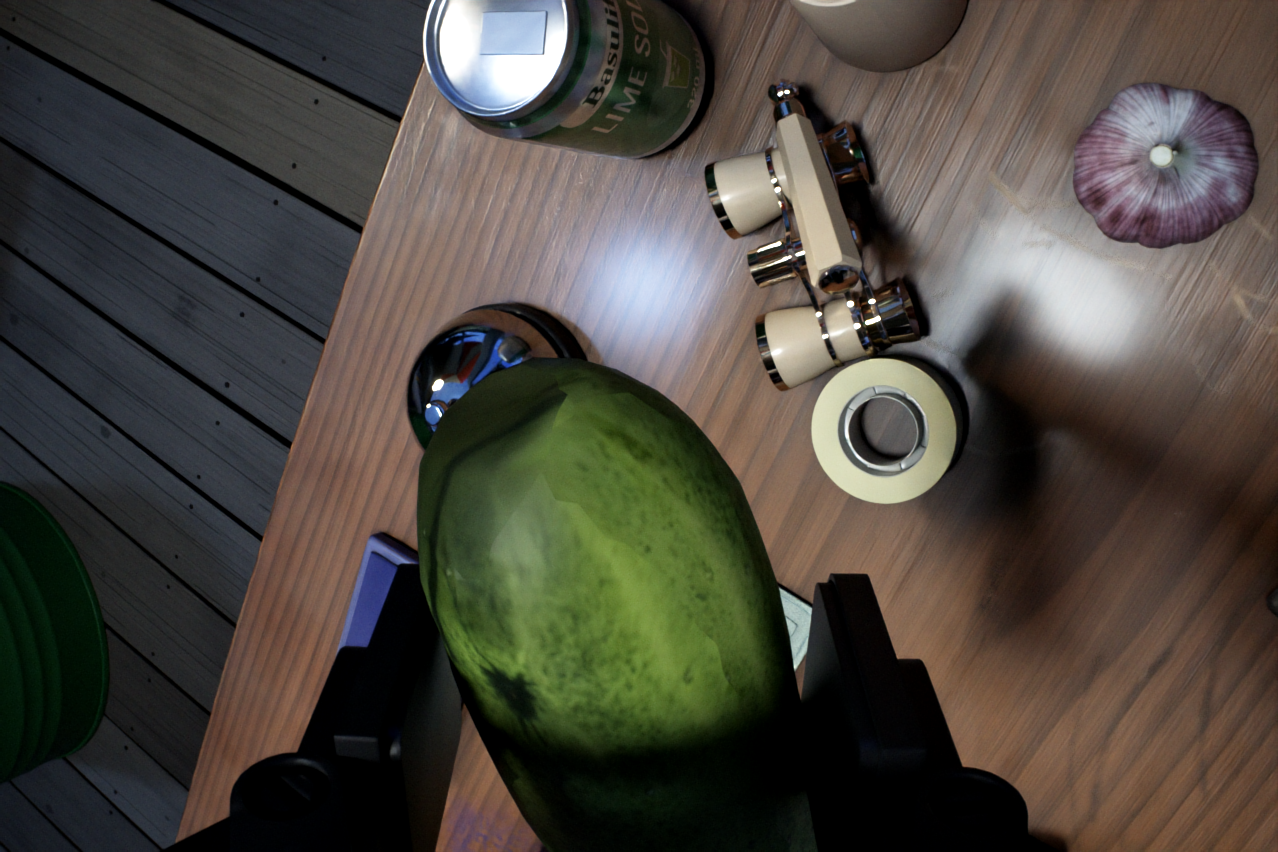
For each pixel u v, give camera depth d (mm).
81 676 1895
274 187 1597
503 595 118
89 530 1908
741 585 129
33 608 1814
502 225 473
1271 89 338
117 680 1944
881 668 129
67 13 1739
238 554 1745
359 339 516
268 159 1591
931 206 394
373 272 507
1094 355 378
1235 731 375
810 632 154
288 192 1591
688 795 133
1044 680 404
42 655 1813
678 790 131
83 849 2097
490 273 479
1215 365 361
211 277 1677
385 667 127
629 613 119
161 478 1799
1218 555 370
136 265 1748
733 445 443
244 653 586
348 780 118
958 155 387
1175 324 364
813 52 403
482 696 130
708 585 124
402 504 521
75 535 1929
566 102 338
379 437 520
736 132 422
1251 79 341
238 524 1737
